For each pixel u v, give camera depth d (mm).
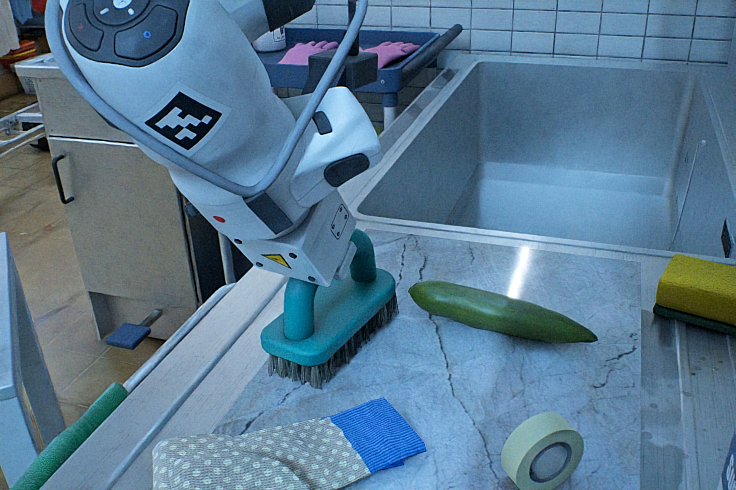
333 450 504
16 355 777
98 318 2091
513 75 1606
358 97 1866
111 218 1857
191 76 352
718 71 1477
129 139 1734
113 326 2157
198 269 1863
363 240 630
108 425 560
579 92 1575
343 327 595
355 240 620
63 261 2613
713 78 1428
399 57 1579
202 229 1858
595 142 1610
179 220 1783
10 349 734
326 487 478
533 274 744
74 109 1747
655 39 1568
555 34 1634
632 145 1585
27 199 3151
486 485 489
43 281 2484
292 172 444
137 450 536
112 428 557
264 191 424
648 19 1554
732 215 910
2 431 696
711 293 637
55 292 2413
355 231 628
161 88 349
